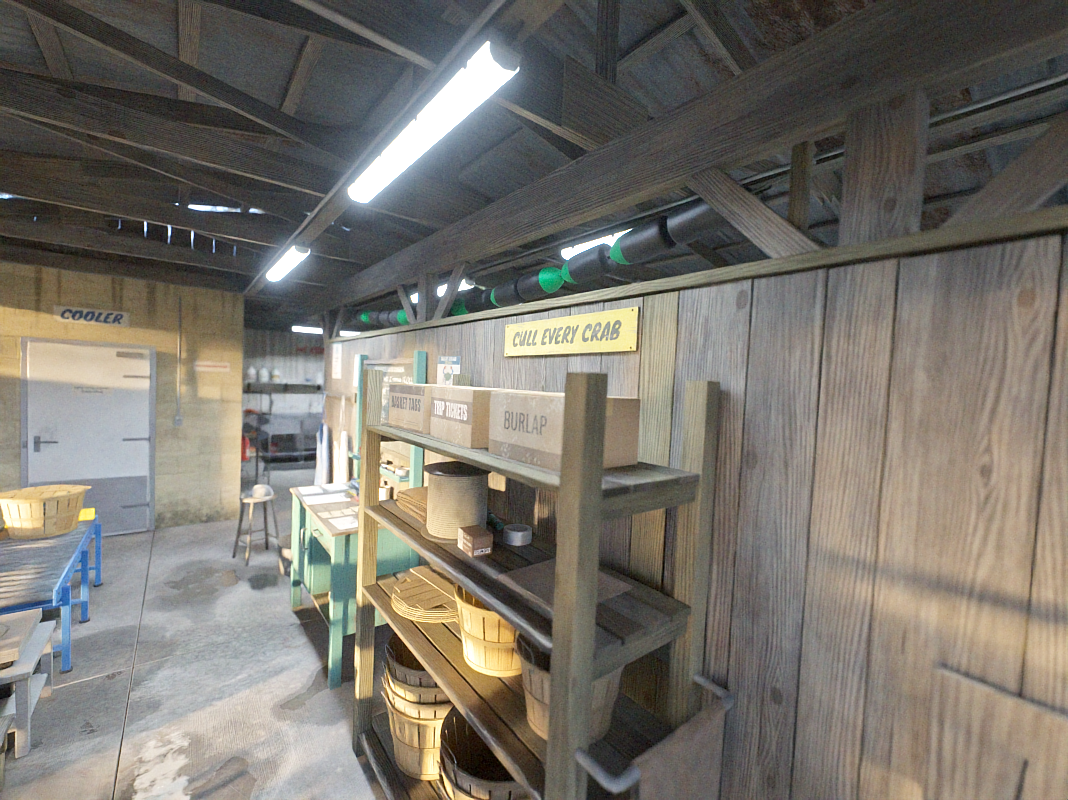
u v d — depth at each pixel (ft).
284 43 8.488
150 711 7.870
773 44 7.741
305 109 10.897
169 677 8.751
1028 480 2.756
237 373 17.873
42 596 8.267
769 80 4.063
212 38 8.169
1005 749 2.704
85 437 15.213
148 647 9.650
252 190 14.092
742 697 4.128
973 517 2.945
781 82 3.981
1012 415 2.812
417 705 6.122
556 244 9.590
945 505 3.053
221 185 10.197
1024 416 2.772
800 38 7.589
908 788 3.192
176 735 7.384
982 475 2.914
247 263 14.127
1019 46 2.850
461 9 4.523
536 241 10.479
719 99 4.439
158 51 6.265
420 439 5.567
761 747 3.990
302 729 7.627
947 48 3.118
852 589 3.467
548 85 5.191
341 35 7.673
